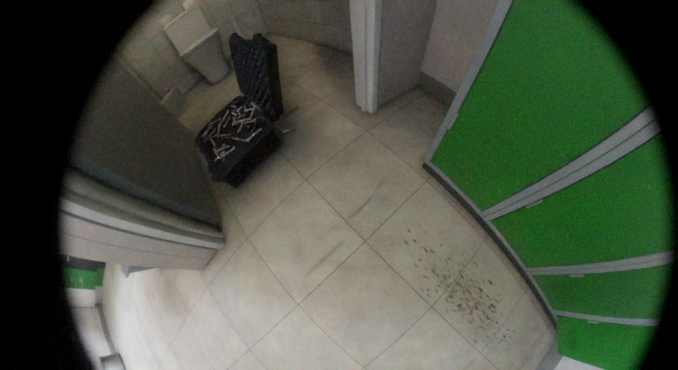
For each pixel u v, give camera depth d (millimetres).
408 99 769
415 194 658
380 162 686
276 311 568
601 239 183
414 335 552
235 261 605
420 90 789
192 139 734
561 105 144
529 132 240
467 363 517
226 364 502
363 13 291
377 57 458
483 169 424
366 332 557
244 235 627
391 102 762
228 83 875
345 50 874
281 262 607
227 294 575
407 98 771
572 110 130
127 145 187
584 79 73
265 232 630
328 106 758
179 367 457
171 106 696
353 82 800
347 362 531
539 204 326
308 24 779
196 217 505
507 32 121
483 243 618
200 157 720
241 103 642
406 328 558
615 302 150
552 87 136
